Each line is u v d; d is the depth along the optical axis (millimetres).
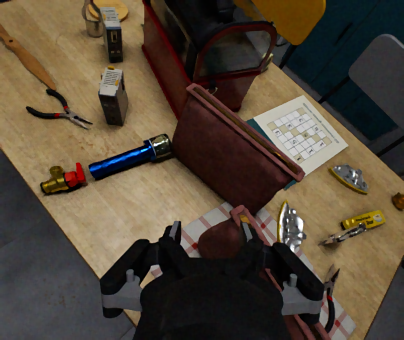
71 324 919
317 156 591
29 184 412
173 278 148
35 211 1059
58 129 467
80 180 410
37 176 421
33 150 438
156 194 459
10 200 1053
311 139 611
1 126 443
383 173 629
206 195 482
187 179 487
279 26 974
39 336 880
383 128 1563
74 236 395
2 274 933
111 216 422
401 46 801
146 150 456
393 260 521
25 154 432
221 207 477
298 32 940
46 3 604
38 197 407
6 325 869
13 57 513
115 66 568
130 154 446
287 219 494
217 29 360
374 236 536
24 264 965
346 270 484
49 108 482
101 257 391
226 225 307
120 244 407
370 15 1283
